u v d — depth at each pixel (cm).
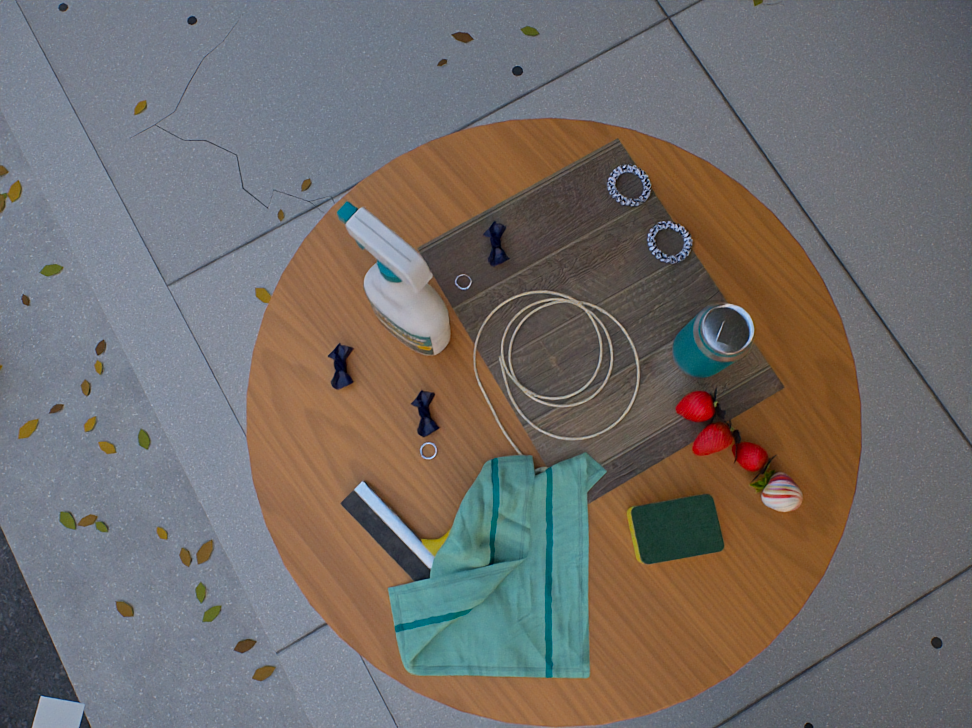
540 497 91.0
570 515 91.6
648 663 88.6
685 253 97.0
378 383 95.0
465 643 88.6
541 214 99.0
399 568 90.7
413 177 100.2
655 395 94.4
